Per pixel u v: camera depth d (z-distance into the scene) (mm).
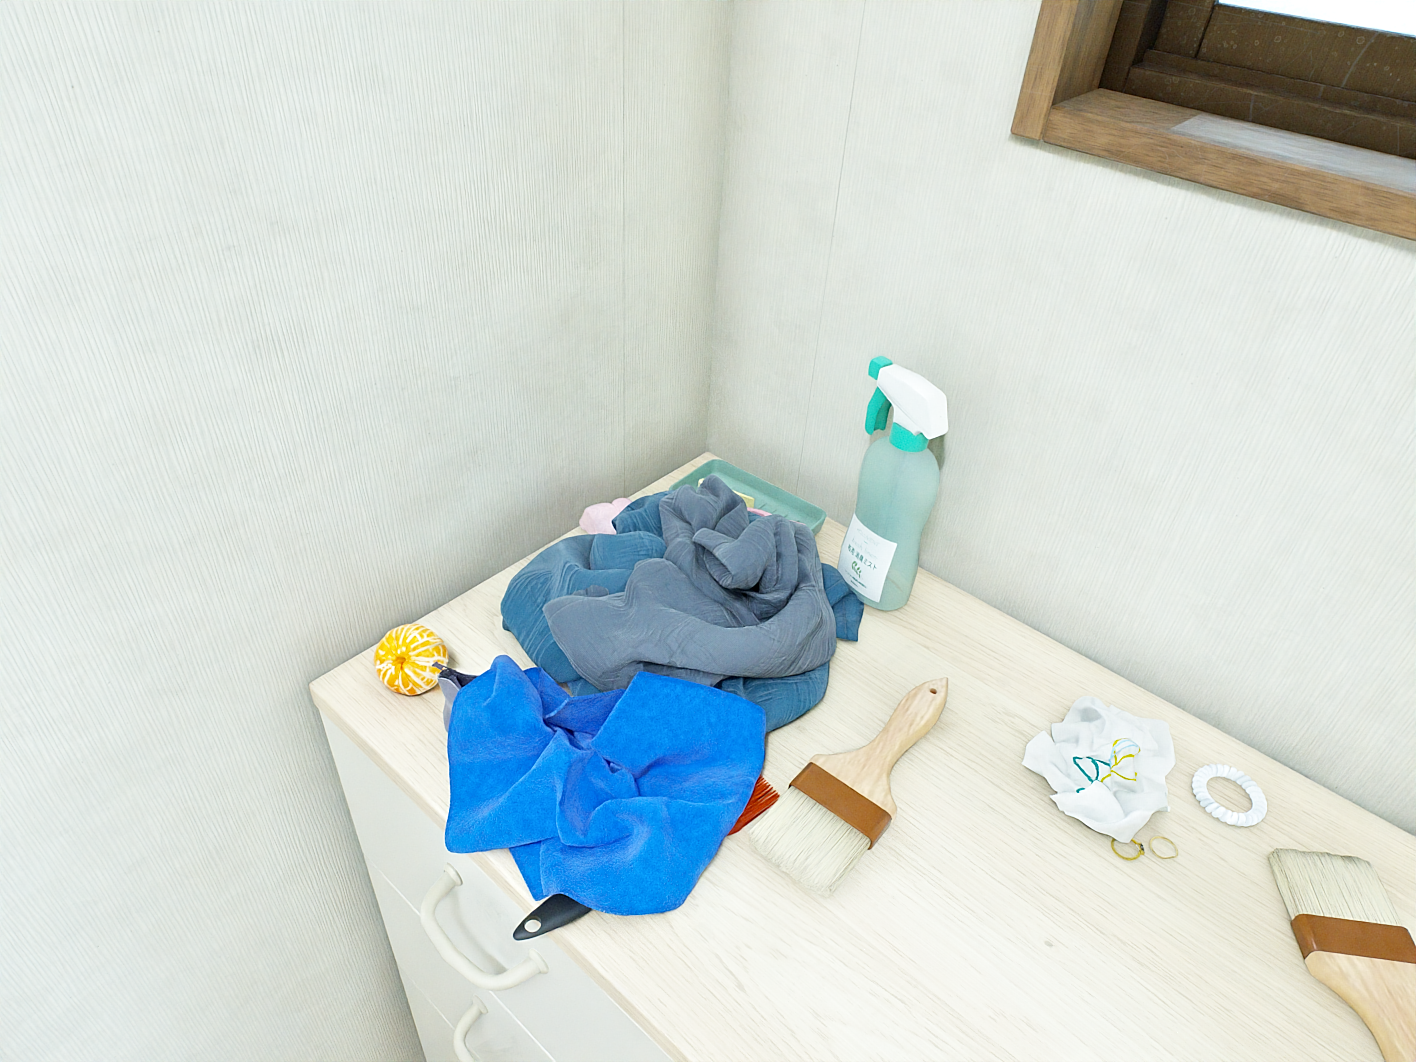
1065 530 809
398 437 735
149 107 506
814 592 760
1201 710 798
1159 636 794
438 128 641
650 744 687
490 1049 922
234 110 539
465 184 677
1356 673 697
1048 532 821
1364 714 707
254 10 523
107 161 503
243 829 798
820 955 611
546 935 643
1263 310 631
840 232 828
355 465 716
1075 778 733
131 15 482
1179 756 758
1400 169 579
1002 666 825
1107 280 692
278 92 552
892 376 777
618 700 708
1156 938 635
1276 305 625
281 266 601
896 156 760
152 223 533
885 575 845
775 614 761
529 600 791
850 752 722
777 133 826
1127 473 748
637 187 809
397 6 583
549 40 676
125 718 664
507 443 830
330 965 980
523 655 802
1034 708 789
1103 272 691
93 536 588
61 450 551
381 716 742
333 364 662
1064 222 694
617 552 774
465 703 666
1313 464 653
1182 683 799
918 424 770
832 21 745
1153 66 686
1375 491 635
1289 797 733
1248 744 783
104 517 588
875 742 732
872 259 818
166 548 629
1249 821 704
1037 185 695
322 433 681
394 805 758
